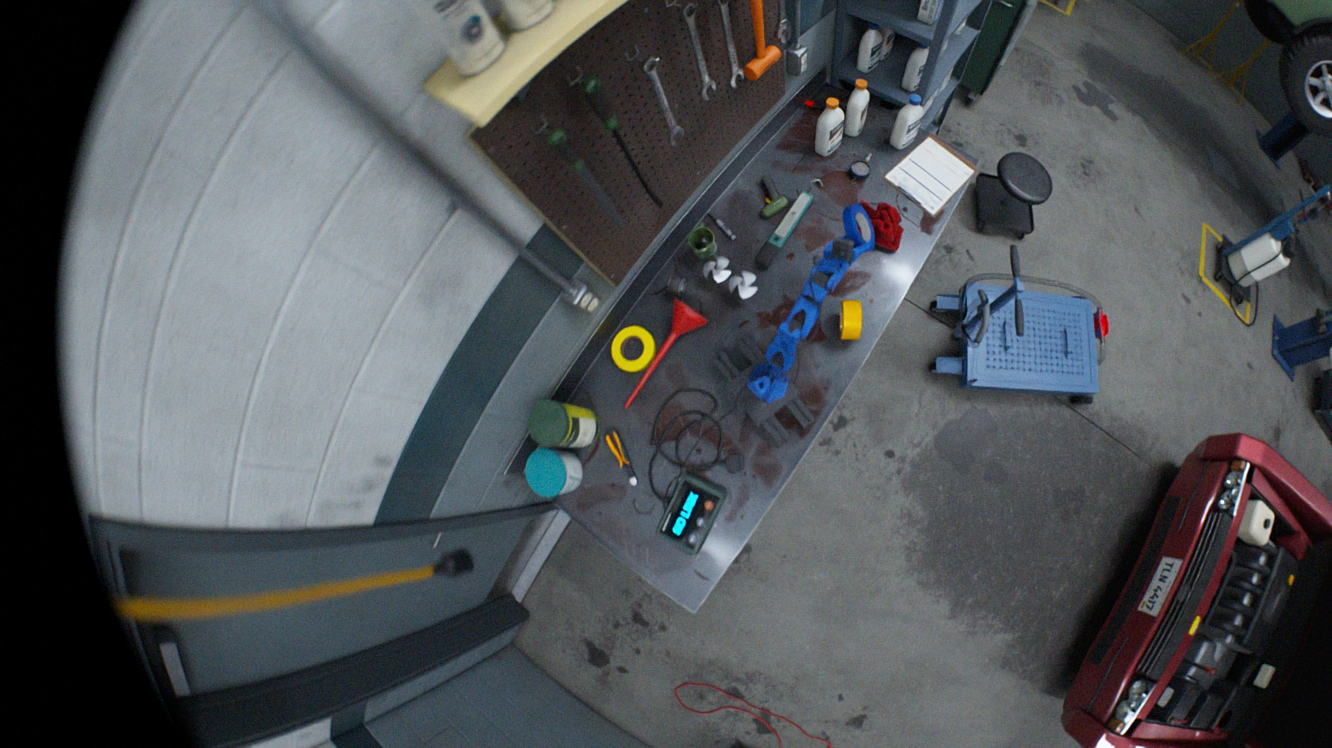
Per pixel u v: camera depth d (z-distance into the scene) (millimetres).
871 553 1875
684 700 1626
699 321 1191
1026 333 1993
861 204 1387
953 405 2074
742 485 1145
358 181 350
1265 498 1178
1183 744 785
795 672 1693
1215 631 1122
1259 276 1935
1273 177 2715
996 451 2006
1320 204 2713
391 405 568
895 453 2011
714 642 1737
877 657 1714
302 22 150
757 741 1555
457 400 752
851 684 1669
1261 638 882
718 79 956
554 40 367
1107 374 2110
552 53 375
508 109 514
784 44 1139
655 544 1093
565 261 895
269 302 266
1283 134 2467
